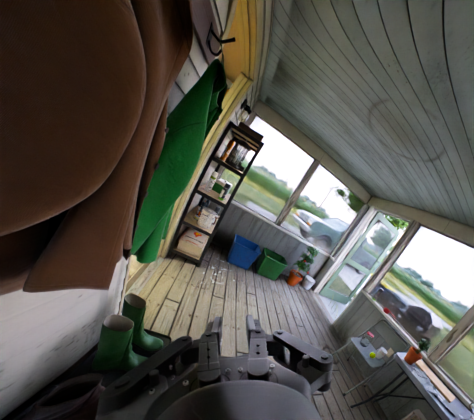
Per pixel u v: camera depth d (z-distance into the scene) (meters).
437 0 0.524
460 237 1.675
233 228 2.711
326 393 1.430
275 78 1.398
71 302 0.483
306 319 2.430
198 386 0.073
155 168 0.352
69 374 0.639
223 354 1.233
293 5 0.743
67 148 0.207
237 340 1.439
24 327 0.415
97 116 0.208
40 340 0.472
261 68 1.207
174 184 0.574
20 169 0.204
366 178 2.611
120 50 0.203
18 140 0.198
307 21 0.761
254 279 2.553
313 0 0.685
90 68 0.197
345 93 1.138
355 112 1.299
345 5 0.637
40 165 0.206
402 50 0.649
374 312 2.220
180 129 0.492
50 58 0.190
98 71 0.200
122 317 0.671
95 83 0.201
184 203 1.551
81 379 0.572
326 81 1.116
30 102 0.194
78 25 0.190
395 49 0.660
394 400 1.506
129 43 0.206
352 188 3.048
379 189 2.675
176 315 1.253
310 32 0.799
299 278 3.028
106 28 0.196
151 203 0.537
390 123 1.161
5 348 0.421
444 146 0.991
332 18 0.693
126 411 0.062
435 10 0.536
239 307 1.836
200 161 1.432
